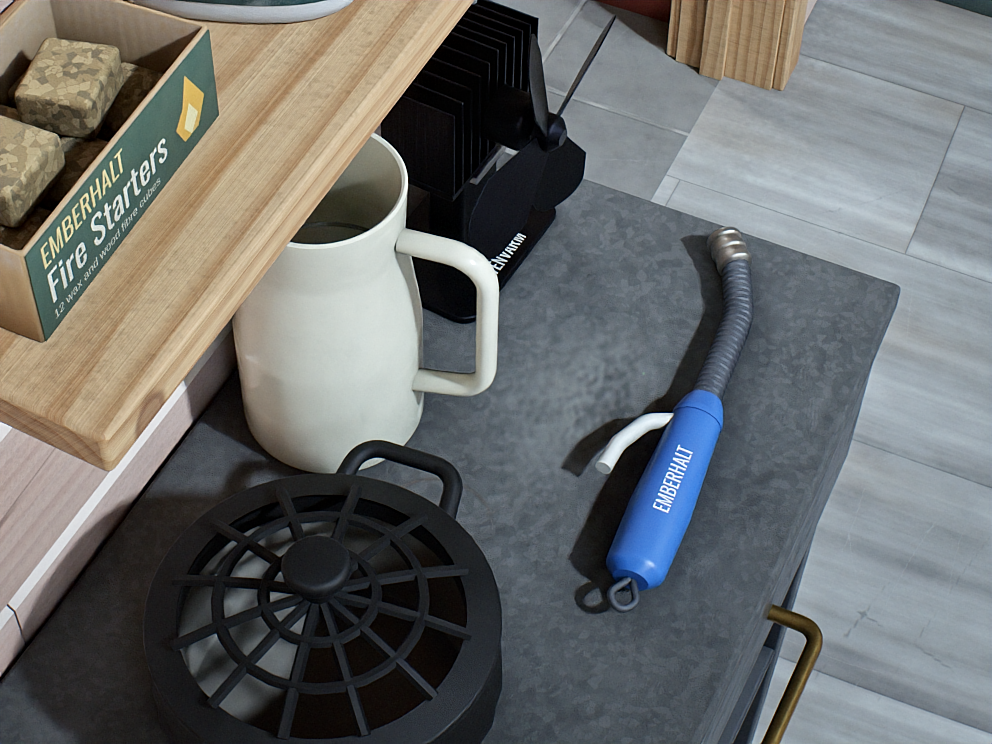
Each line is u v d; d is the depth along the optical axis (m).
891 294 1.091
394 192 0.947
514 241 1.129
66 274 0.607
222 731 0.786
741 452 1.007
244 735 0.783
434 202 1.089
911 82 2.441
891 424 2.009
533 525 0.976
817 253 2.213
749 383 1.044
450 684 0.800
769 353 1.061
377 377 0.956
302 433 0.980
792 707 0.965
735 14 2.386
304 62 0.710
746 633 0.918
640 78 2.465
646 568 0.922
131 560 0.966
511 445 1.018
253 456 1.018
